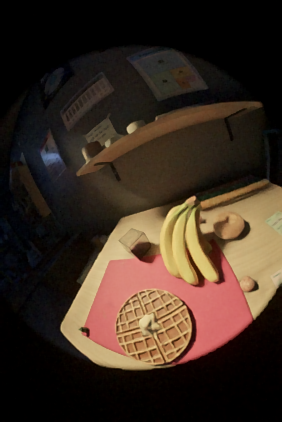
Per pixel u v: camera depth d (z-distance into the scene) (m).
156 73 0.203
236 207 0.261
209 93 0.204
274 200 0.141
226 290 0.101
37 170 0.699
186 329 0.072
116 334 0.098
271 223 0.115
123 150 0.412
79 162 0.574
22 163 0.665
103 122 0.414
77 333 0.092
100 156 0.342
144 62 0.161
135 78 0.241
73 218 0.907
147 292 0.177
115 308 0.165
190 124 0.315
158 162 0.485
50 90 0.243
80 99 0.326
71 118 0.403
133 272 0.262
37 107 0.322
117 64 0.178
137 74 0.223
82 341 0.072
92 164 0.378
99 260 0.375
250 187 0.243
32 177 0.754
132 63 0.169
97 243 0.749
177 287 0.168
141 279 0.229
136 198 0.627
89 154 0.384
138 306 0.148
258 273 0.075
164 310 0.125
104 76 0.230
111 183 0.609
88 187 0.664
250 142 0.254
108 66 0.186
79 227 0.961
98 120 0.410
